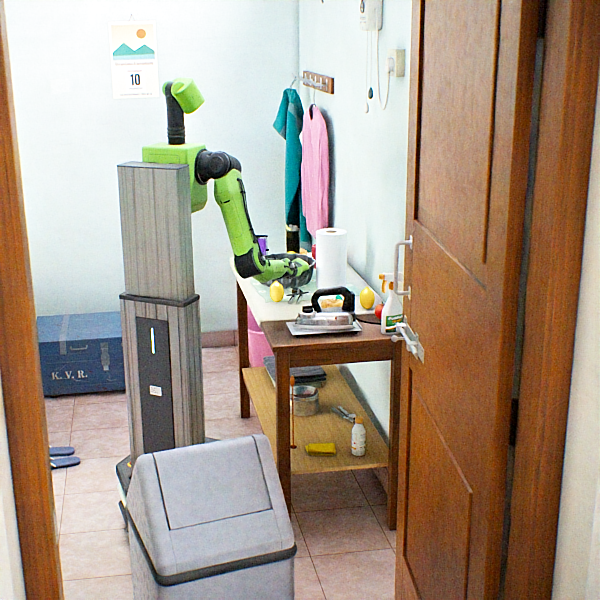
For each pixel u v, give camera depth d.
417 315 2.483
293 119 4.695
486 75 1.784
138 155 4.951
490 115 1.768
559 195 1.535
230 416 4.398
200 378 3.162
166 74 4.843
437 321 2.251
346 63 3.887
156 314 3.059
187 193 2.957
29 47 4.712
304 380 3.997
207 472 2.202
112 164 4.947
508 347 1.744
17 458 1.547
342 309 3.195
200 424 3.196
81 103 4.830
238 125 4.974
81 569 3.200
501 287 1.720
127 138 4.916
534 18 1.561
